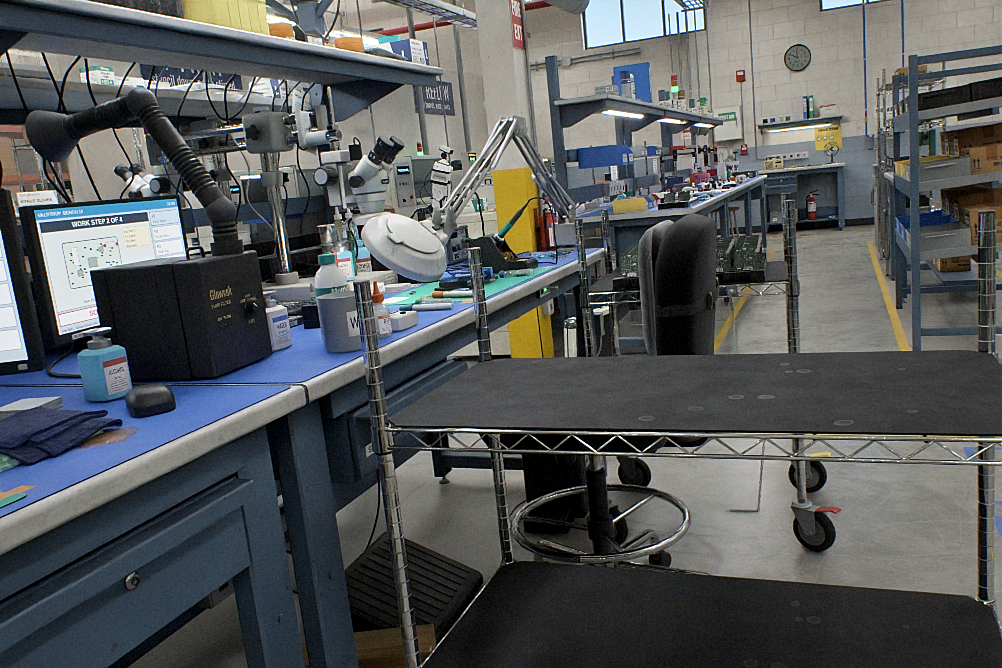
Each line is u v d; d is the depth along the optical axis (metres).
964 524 2.486
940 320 5.217
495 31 4.608
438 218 2.207
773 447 3.299
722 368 1.424
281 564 1.296
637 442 1.819
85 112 1.450
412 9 9.671
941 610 1.421
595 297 6.450
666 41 12.027
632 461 2.971
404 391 1.592
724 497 2.867
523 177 4.724
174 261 1.399
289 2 2.911
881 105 11.208
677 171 8.405
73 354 1.789
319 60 2.324
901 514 2.596
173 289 1.346
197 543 1.113
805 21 11.327
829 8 11.270
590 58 12.467
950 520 2.521
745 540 2.532
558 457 2.112
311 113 2.537
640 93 6.031
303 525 1.363
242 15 2.018
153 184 2.726
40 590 0.888
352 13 13.703
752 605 1.499
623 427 1.160
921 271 7.158
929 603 1.446
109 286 1.383
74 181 5.937
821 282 7.136
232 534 1.177
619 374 1.458
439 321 1.727
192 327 1.351
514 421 1.243
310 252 2.792
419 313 1.852
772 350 4.898
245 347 1.434
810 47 11.371
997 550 2.313
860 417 1.097
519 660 1.405
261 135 2.258
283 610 1.298
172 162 1.415
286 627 1.303
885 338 4.899
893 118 5.429
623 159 5.044
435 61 13.358
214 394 1.259
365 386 1.499
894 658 1.304
